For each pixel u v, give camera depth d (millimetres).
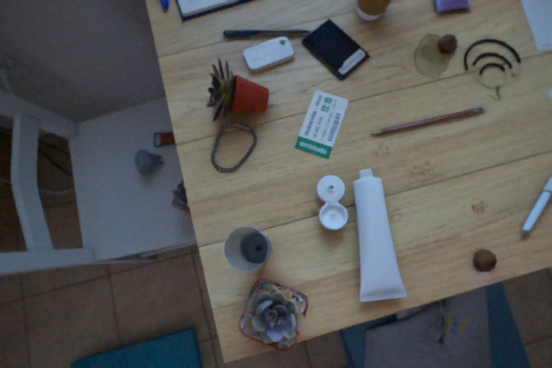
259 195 427
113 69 925
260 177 433
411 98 458
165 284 1121
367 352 652
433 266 408
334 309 397
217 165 432
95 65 889
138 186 727
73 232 1159
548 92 461
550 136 447
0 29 703
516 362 651
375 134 446
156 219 711
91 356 1048
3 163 1035
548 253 412
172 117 451
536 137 447
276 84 462
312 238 416
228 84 415
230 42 477
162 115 764
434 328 645
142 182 729
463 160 439
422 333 648
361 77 465
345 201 426
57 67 857
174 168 736
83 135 754
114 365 1029
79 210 716
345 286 403
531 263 410
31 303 1106
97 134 754
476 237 416
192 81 463
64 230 1160
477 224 420
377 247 380
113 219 711
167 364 1030
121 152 744
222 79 399
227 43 477
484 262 396
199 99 457
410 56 473
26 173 608
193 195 427
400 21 486
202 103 456
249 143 443
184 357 1035
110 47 839
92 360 1032
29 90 915
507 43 479
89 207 717
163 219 711
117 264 1135
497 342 659
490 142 445
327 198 408
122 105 1118
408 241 415
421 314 652
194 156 439
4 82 791
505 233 418
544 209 425
